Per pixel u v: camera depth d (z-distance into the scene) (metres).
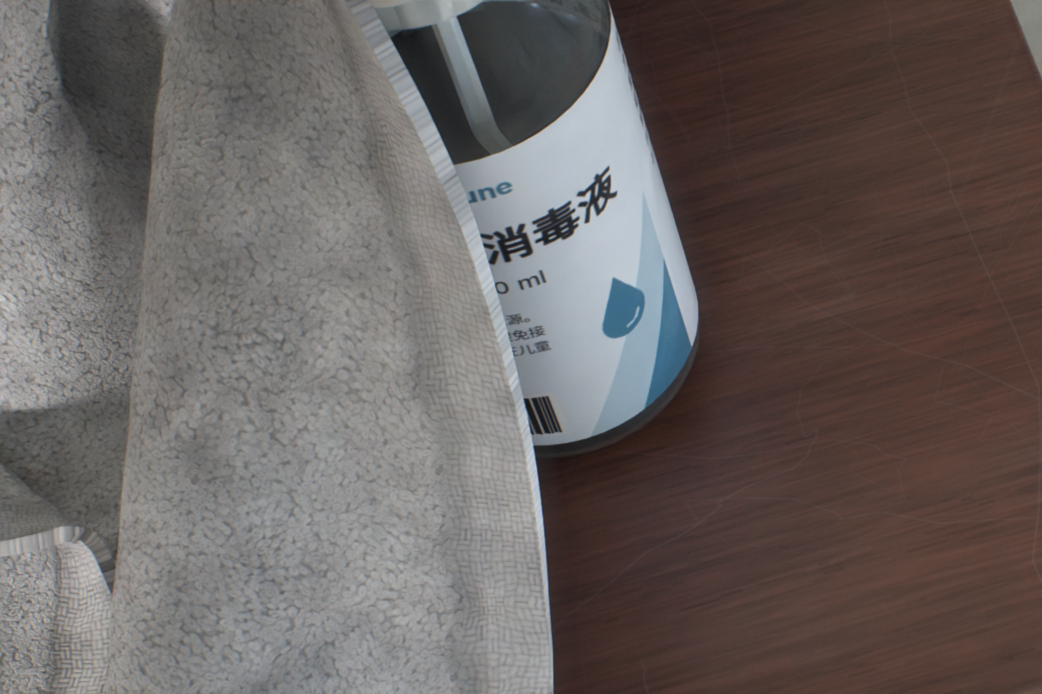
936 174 0.439
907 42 0.456
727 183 0.443
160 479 0.348
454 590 0.357
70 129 0.400
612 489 0.411
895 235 0.433
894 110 0.448
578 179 0.370
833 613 0.394
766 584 0.398
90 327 0.411
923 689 0.385
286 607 0.354
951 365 0.417
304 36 0.326
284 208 0.337
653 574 0.401
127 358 0.419
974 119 0.445
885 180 0.439
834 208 0.437
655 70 0.459
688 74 0.457
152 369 0.347
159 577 0.350
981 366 0.416
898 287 0.427
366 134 0.328
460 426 0.345
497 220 0.367
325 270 0.339
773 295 0.429
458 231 0.328
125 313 0.415
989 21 0.456
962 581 0.395
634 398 0.407
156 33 0.407
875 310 0.425
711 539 0.404
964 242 0.430
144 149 0.423
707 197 0.442
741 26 0.462
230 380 0.344
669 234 0.400
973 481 0.404
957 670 0.386
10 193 0.398
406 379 0.343
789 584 0.398
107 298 0.411
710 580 0.400
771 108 0.451
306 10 0.324
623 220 0.383
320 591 0.354
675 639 0.395
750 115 0.451
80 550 0.402
